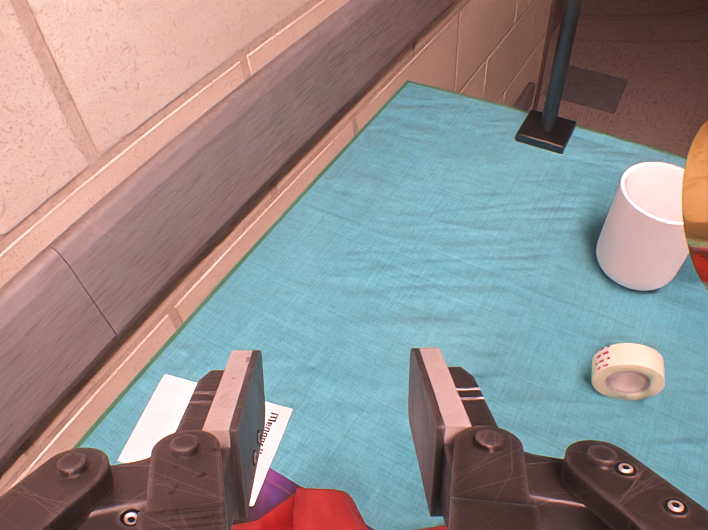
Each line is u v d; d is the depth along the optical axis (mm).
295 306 520
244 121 554
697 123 2042
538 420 426
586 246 539
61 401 506
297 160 723
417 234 568
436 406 108
